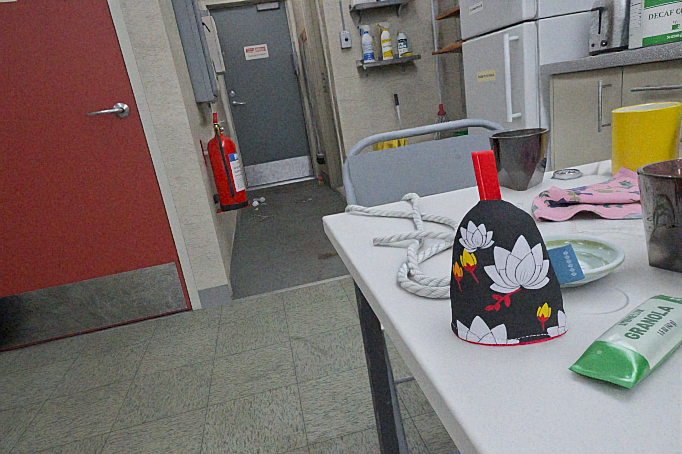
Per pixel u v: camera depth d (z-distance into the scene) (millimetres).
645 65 1409
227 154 2374
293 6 5081
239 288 2509
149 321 2276
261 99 5420
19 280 2135
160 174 2132
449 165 1118
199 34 2505
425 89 3792
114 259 2192
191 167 2152
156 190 2151
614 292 369
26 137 1998
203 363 1809
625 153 669
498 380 286
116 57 1988
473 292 317
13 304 2155
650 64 1392
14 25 1895
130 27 1968
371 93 3715
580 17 1834
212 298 2323
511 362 301
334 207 3989
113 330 2242
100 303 2229
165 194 2158
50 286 2167
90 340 2176
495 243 306
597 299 362
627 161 669
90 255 2167
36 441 1515
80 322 2233
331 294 2246
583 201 574
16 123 1979
